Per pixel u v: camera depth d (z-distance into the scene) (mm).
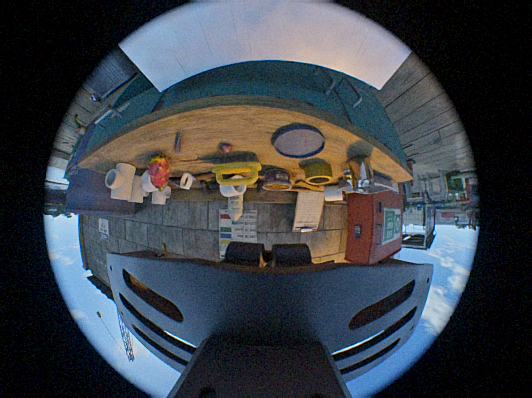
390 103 304
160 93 119
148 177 274
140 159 207
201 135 186
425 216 1490
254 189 714
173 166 313
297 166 354
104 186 234
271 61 159
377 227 500
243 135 203
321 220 812
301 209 723
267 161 332
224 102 122
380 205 484
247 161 287
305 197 698
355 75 67
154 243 656
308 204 716
